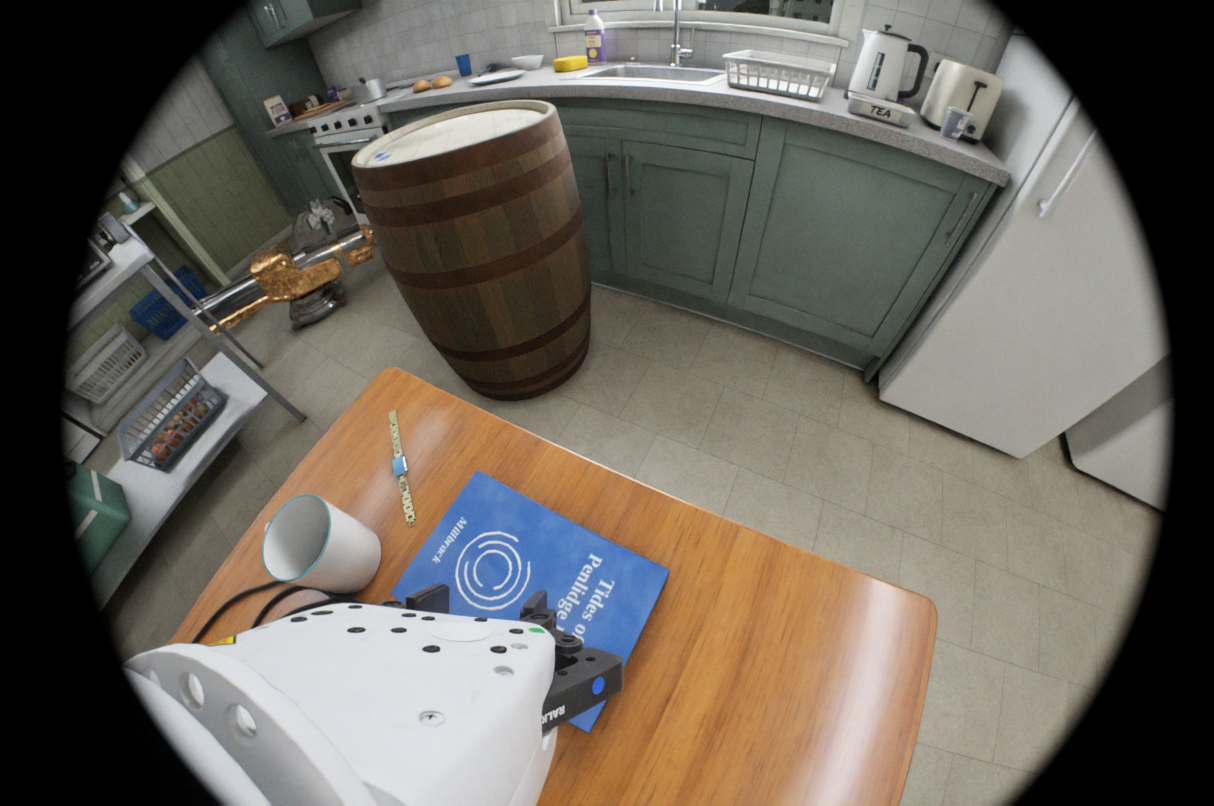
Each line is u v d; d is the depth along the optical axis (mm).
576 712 101
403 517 361
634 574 304
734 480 1151
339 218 1581
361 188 715
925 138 653
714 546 335
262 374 1560
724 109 858
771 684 261
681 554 333
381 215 738
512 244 841
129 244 752
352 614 106
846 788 204
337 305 1813
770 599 303
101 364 1445
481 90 1049
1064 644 707
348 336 1664
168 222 1411
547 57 1350
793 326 1407
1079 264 564
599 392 1375
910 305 1020
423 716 56
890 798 192
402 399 454
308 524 308
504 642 101
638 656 283
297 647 69
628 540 343
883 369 1289
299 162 1787
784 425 1258
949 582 893
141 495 919
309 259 1602
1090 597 764
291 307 1761
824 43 910
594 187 1265
